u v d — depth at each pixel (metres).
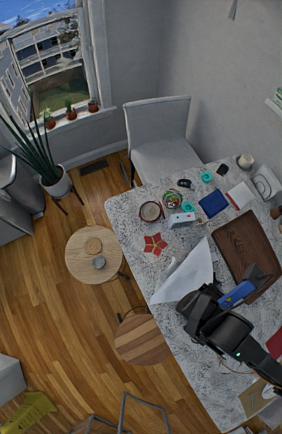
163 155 1.143
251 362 0.210
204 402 0.416
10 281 1.403
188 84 0.951
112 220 0.700
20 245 1.543
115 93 1.249
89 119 1.383
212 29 0.466
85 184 1.798
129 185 1.803
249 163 0.756
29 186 1.371
